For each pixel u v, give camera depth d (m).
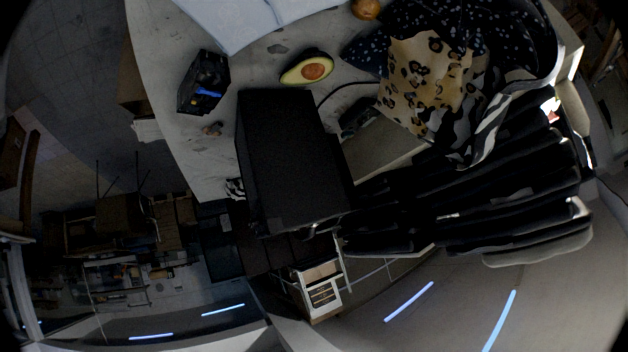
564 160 0.227
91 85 0.626
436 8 0.178
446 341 1.329
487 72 0.196
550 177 0.249
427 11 0.191
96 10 0.290
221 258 5.616
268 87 0.374
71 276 2.788
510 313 1.123
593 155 0.166
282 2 0.189
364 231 0.886
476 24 0.162
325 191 0.343
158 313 4.075
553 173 0.248
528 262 0.321
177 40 0.195
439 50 0.201
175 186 2.668
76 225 1.725
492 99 0.189
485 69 0.198
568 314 0.481
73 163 1.038
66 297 2.349
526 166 0.324
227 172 0.749
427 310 2.061
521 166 0.337
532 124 0.276
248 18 0.202
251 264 1.094
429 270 3.312
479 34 0.169
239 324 3.211
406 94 0.294
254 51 0.274
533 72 0.127
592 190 1.288
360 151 0.744
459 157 0.287
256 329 2.269
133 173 1.804
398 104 0.326
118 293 2.127
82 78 0.536
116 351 1.224
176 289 4.614
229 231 5.989
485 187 0.442
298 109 0.375
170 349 1.652
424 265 3.672
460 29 0.175
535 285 1.183
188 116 0.364
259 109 0.342
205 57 0.228
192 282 4.908
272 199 0.304
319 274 2.196
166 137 0.395
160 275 2.686
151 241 1.703
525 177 0.333
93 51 0.464
